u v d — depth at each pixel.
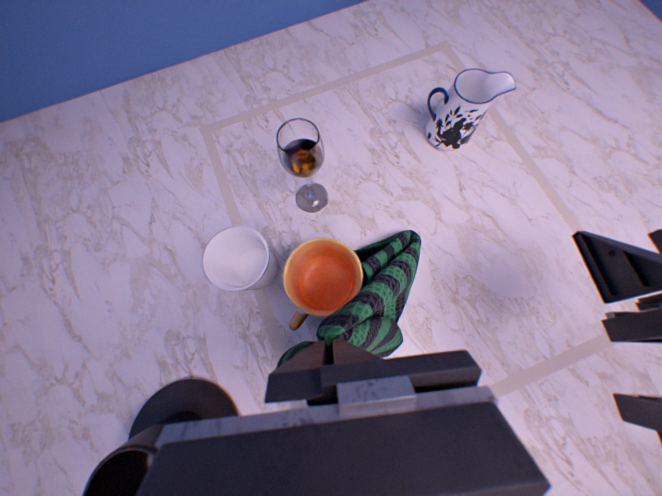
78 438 0.307
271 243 0.364
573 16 0.460
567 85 0.422
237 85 0.439
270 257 0.288
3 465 0.301
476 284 0.342
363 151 0.399
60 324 0.342
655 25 0.450
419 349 0.323
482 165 0.387
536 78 0.427
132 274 0.357
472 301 0.336
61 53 0.381
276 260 0.341
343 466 0.057
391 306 0.317
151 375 0.323
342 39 0.460
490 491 0.052
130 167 0.402
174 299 0.347
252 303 0.343
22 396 0.320
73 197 0.391
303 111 0.422
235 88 0.438
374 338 0.244
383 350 0.297
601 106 0.409
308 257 0.318
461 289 0.341
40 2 0.328
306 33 0.466
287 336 0.331
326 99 0.427
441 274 0.346
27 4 0.325
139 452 0.279
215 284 0.265
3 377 0.327
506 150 0.393
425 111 0.415
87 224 0.379
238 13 0.422
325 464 0.058
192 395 0.311
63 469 0.299
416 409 0.068
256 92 0.434
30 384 0.324
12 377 0.326
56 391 0.321
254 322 0.336
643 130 0.396
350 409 0.067
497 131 0.402
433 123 0.372
